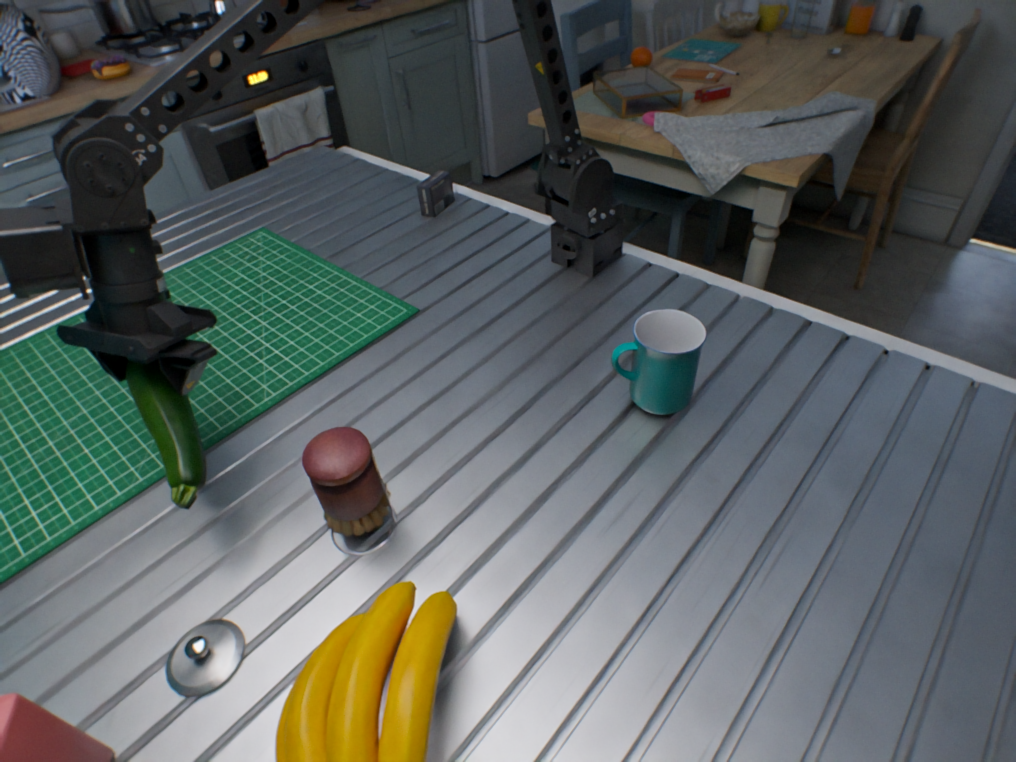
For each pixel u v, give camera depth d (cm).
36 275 49.5
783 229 260.7
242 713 48.3
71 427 74.3
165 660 52.7
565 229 91.0
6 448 72.3
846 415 69.9
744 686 47.6
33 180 167.4
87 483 67.3
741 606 52.5
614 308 86.4
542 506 61.7
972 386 72.5
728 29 220.3
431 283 94.3
